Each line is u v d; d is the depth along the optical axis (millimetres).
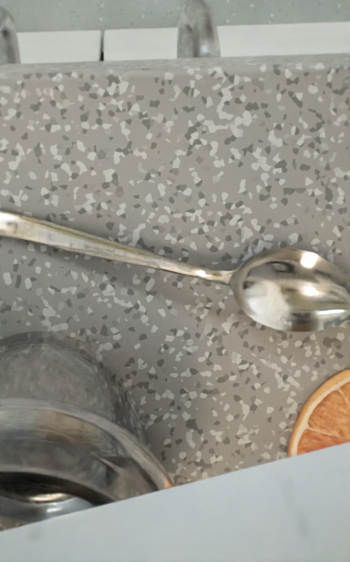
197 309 403
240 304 393
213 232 396
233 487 80
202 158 389
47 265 396
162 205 393
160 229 395
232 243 398
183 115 385
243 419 416
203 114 385
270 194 394
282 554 70
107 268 398
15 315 400
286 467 80
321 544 70
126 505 81
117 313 402
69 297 399
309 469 79
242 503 77
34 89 380
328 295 401
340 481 77
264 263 396
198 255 398
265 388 413
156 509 79
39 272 396
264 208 395
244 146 389
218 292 402
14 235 390
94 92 381
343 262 402
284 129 388
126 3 1249
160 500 80
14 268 396
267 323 397
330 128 389
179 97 383
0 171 386
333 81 385
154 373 409
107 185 390
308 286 401
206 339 407
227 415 415
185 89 383
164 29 1085
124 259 387
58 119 383
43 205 390
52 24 1250
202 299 403
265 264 396
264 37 943
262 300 399
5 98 380
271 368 411
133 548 75
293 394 414
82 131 384
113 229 394
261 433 417
